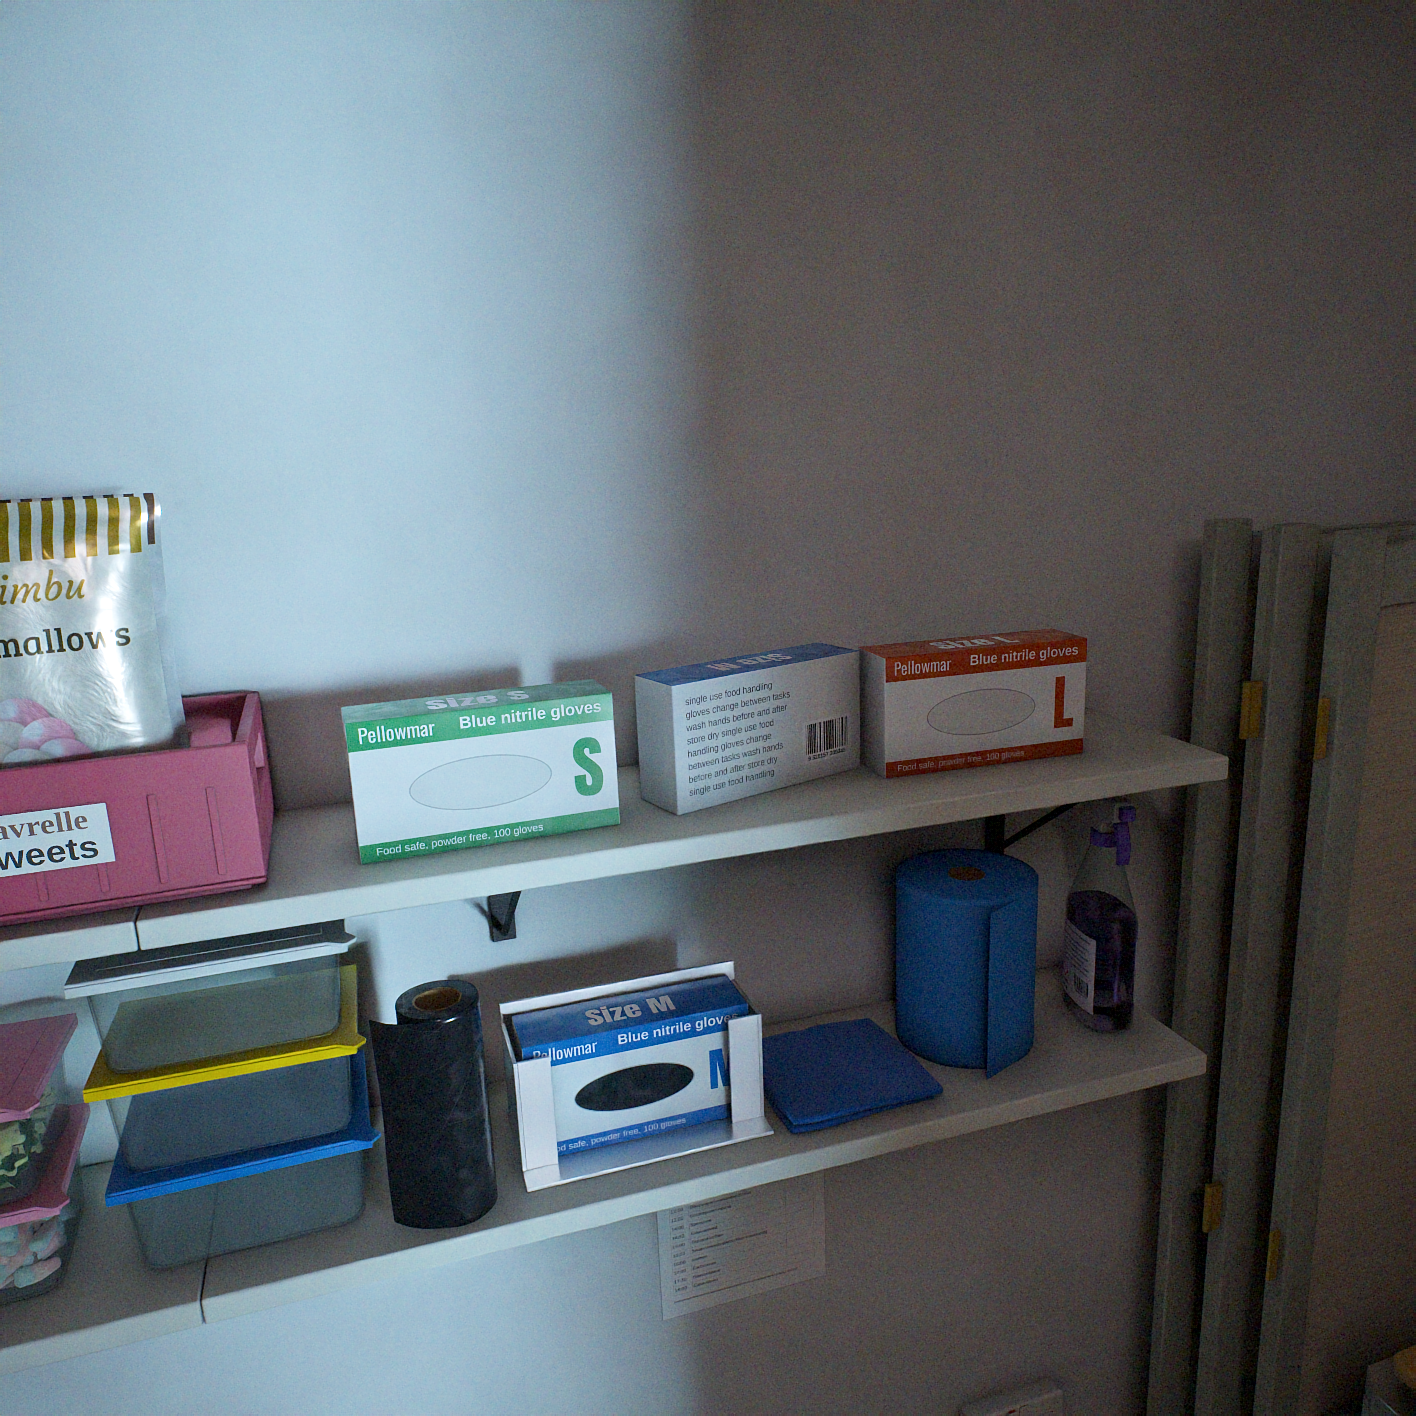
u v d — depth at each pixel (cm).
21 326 92.1
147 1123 98.5
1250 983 123.6
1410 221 133.1
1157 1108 151.1
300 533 102.1
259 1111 99.7
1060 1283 152.4
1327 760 109.7
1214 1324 134.5
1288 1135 119.9
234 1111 99.8
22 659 80.2
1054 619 129.4
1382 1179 128.4
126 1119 99.4
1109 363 124.5
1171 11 117.8
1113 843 121.9
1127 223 121.5
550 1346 129.1
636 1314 131.9
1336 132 127.3
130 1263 94.7
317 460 101.3
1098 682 133.2
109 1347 88.6
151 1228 98.9
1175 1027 135.5
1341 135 127.6
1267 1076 127.1
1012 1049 118.2
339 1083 103.5
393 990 114.1
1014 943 115.3
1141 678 135.0
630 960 121.8
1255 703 116.7
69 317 93.0
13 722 80.9
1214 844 129.0
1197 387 128.7
